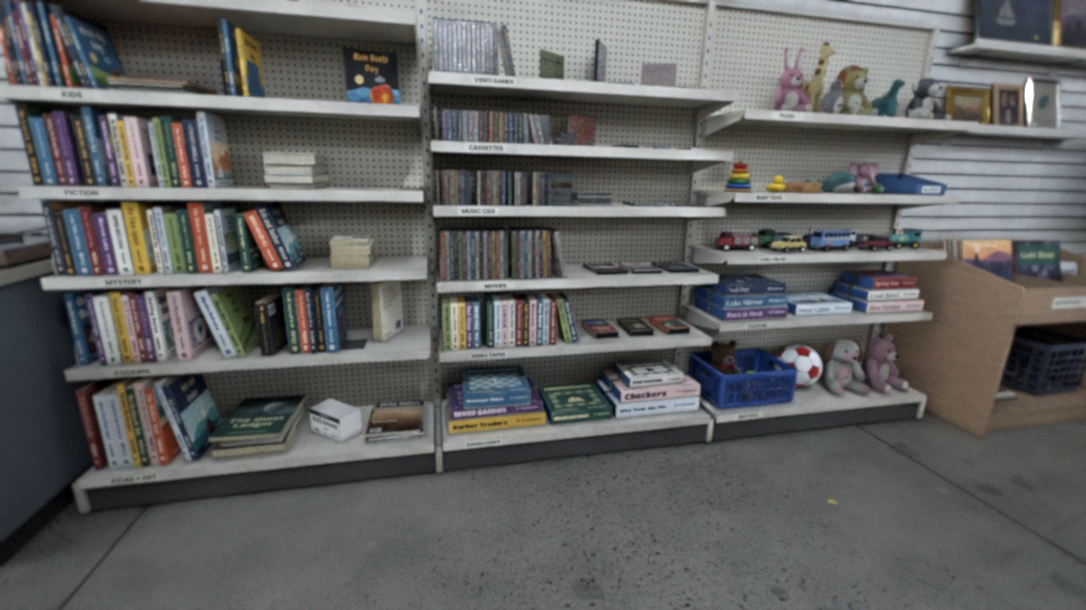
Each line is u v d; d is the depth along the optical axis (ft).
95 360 5.510
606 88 5.748
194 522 5.460
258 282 5.436
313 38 5.869
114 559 4.927
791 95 6.672
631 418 6.992
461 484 6.225
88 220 5.013
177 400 5.589
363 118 6.064
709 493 6.160
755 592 4.710
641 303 7.792
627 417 6.997
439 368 7.213
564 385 7.566
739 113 6.337
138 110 5.663
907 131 7.831
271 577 4.755
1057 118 8.674
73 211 4.969
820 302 7.600
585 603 4.547
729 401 7.313
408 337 6.520
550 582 4.771
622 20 6.616
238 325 5.758
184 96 4.841
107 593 4.537
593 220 7.254
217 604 4.450
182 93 4.974
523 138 5.815
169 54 5.593
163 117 4.935
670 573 4.911
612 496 6.061
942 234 8.998
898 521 5.734
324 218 6.412
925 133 7.807
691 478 6.457
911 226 8.791
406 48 6.119
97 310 5.240
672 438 7.141
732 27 6.979
